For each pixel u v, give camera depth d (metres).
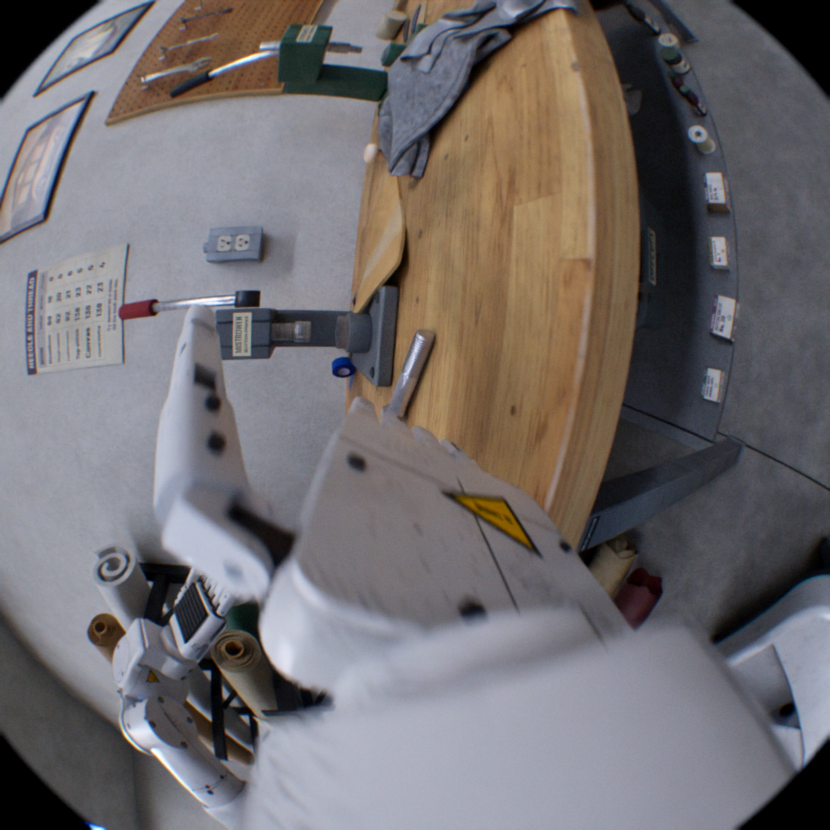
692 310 0.567
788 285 0.346
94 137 0.249
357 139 0.556
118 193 0.377
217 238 0.499
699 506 0.678
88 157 0.272
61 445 0.482
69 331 0.427
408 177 0.327
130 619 0.476
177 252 0.507
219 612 0.277
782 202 0.260
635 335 0.753
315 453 0.771
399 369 0.369
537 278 0.155
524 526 0.089
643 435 0.898
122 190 0.379
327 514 0.050
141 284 0.493
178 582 0.684
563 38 0.074
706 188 0.391
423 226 0.291
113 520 0.598
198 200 0.483
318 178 0.566
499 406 0.195
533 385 0.165
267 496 0.757
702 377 0.565
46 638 0.470
